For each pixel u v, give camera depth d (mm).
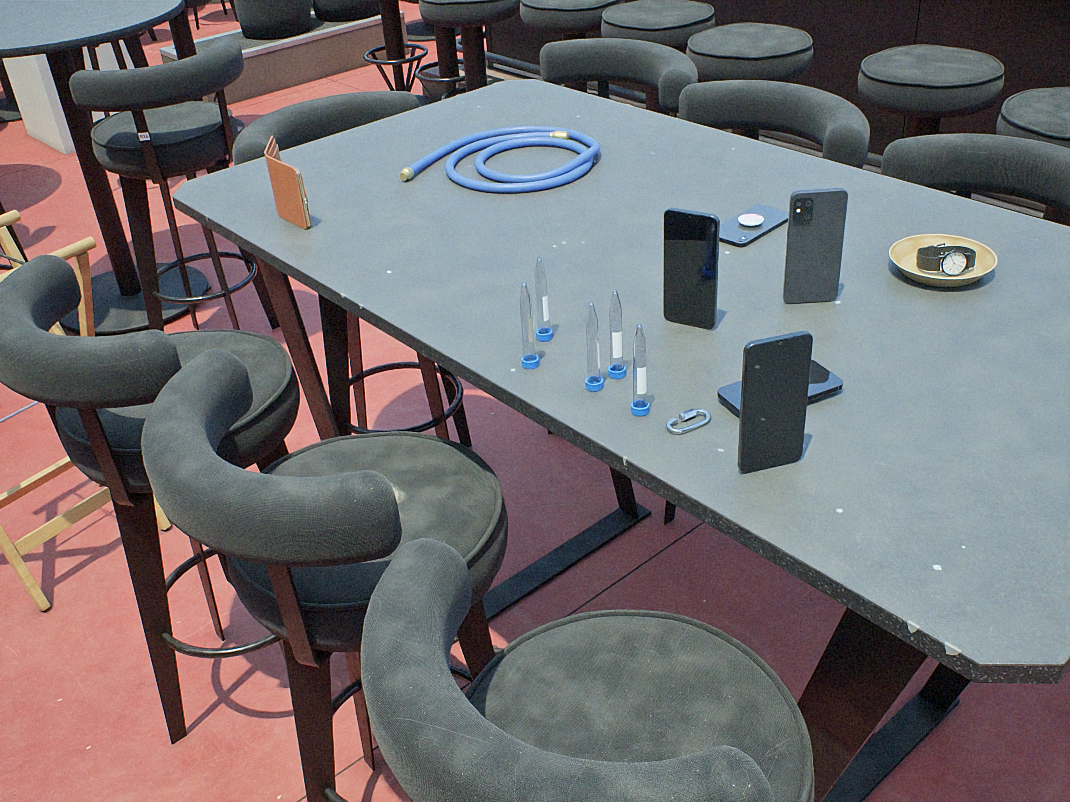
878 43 3787
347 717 2227
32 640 2474
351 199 1909
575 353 1413
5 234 2512
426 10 4270
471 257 1678
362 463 1632
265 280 2051
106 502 2665
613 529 2662
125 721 2255
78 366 1559
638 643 1286
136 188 3168
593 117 2201
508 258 1667
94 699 2311
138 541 1953
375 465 1627
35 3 3481
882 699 1192
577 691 1233
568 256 1660
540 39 5130
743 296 1516
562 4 4025
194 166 3050
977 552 1048
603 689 1233
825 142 2175
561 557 2587
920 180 2061
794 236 1431
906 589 1012
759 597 2447
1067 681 2191
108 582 2627
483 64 4488
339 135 2204
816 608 2407
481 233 1752
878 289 1509
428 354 1468
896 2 3672
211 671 2359
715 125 2446
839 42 3904
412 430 2609
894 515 1102
